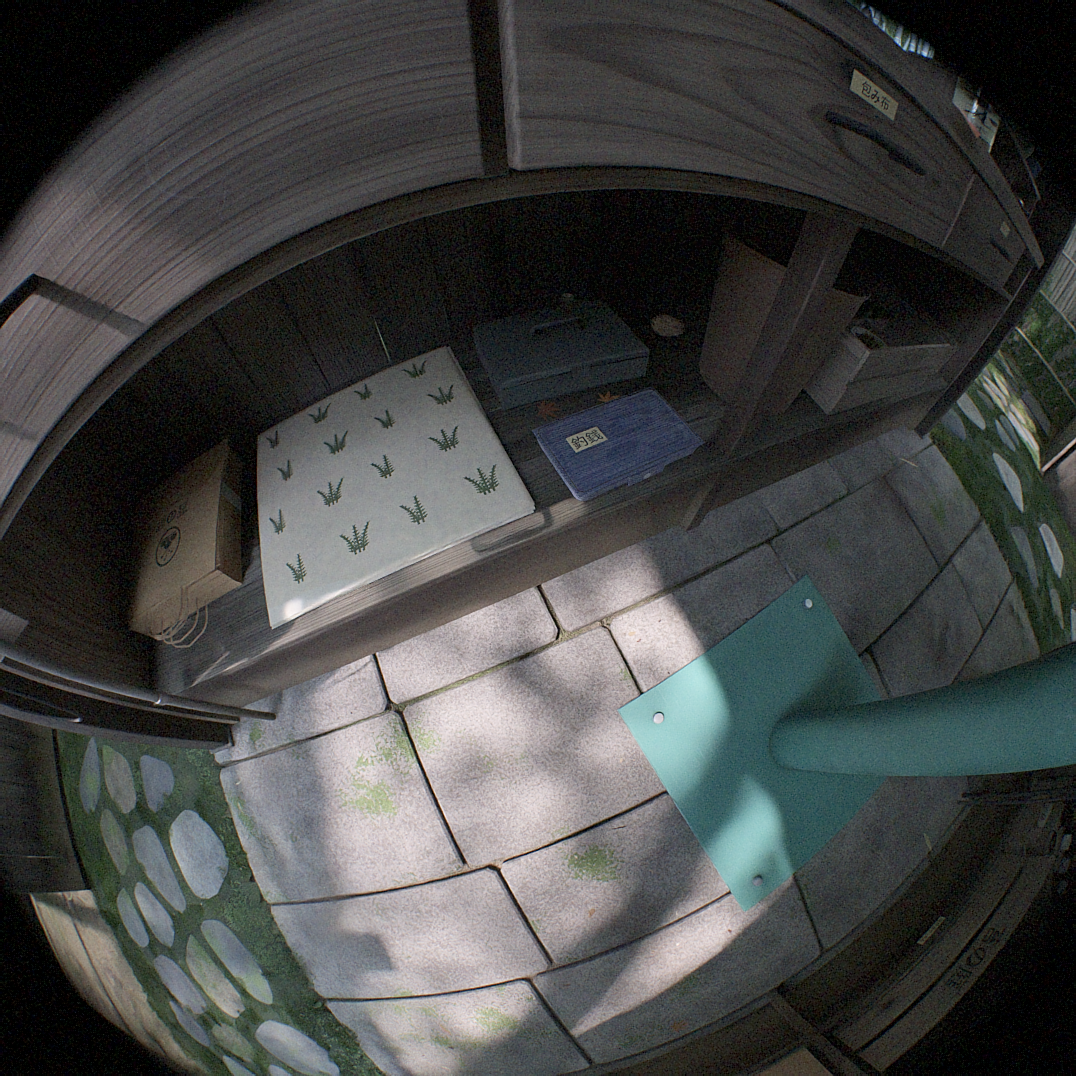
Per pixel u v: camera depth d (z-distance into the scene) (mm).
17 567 165
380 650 689
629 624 710
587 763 615
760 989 385
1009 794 154
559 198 475
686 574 746
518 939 479
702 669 660
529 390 565
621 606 723
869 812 528
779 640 675
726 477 615
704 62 64
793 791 560
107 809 460
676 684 652
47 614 216
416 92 65
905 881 436
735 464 583
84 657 275
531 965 454
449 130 88
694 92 83
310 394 621
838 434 733
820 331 394
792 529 783
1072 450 665
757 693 638
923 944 232
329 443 561
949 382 700
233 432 583
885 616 696
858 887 458
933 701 268
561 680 673
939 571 755
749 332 454
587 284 670
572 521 510
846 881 471
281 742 614
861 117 75
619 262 639
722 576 743
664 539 775
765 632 683
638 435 526
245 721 625
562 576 748
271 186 75
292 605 455
